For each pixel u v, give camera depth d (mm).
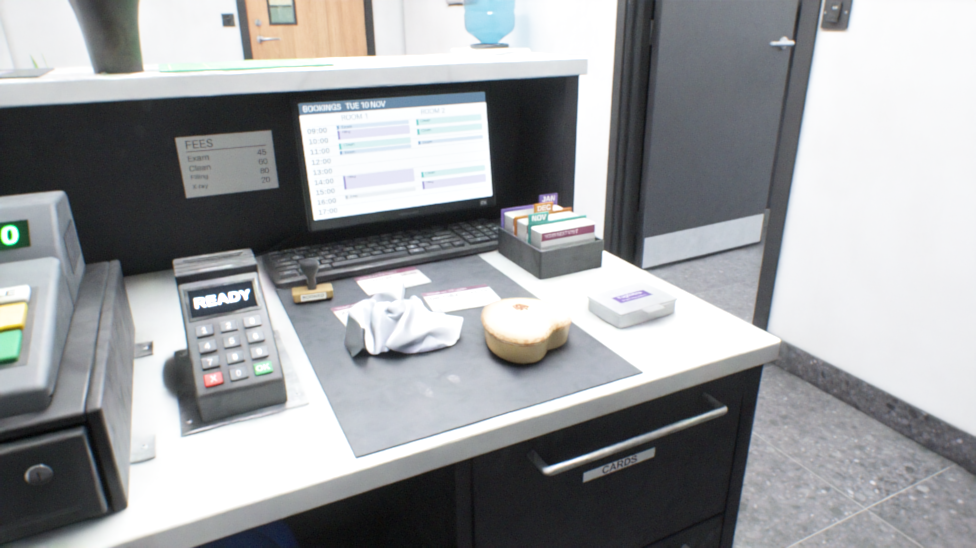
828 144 1934
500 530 747
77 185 997
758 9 2895
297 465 611
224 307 723
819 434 1874
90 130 981
